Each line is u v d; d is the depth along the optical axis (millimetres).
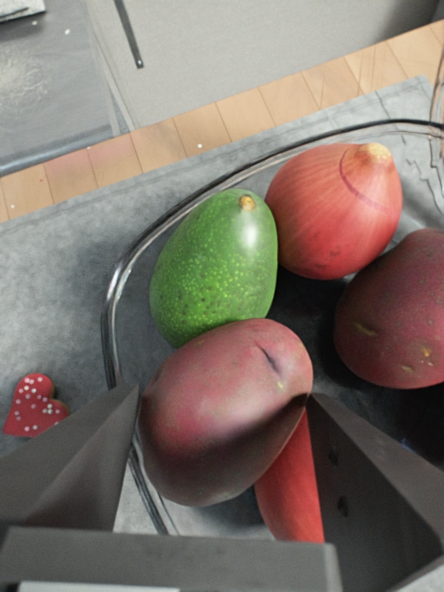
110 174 302
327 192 180
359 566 101
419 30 311
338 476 121
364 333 194
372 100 297
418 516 74
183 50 984
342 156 181
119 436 133
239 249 179
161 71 1023
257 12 944
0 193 305
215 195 185
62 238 289
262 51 1054
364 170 175
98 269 281
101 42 903
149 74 1021
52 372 265
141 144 306
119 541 61
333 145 191
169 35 935
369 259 197
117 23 874
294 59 1111
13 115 341
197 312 189
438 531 69
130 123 1162
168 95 1104
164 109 1148
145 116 1153
